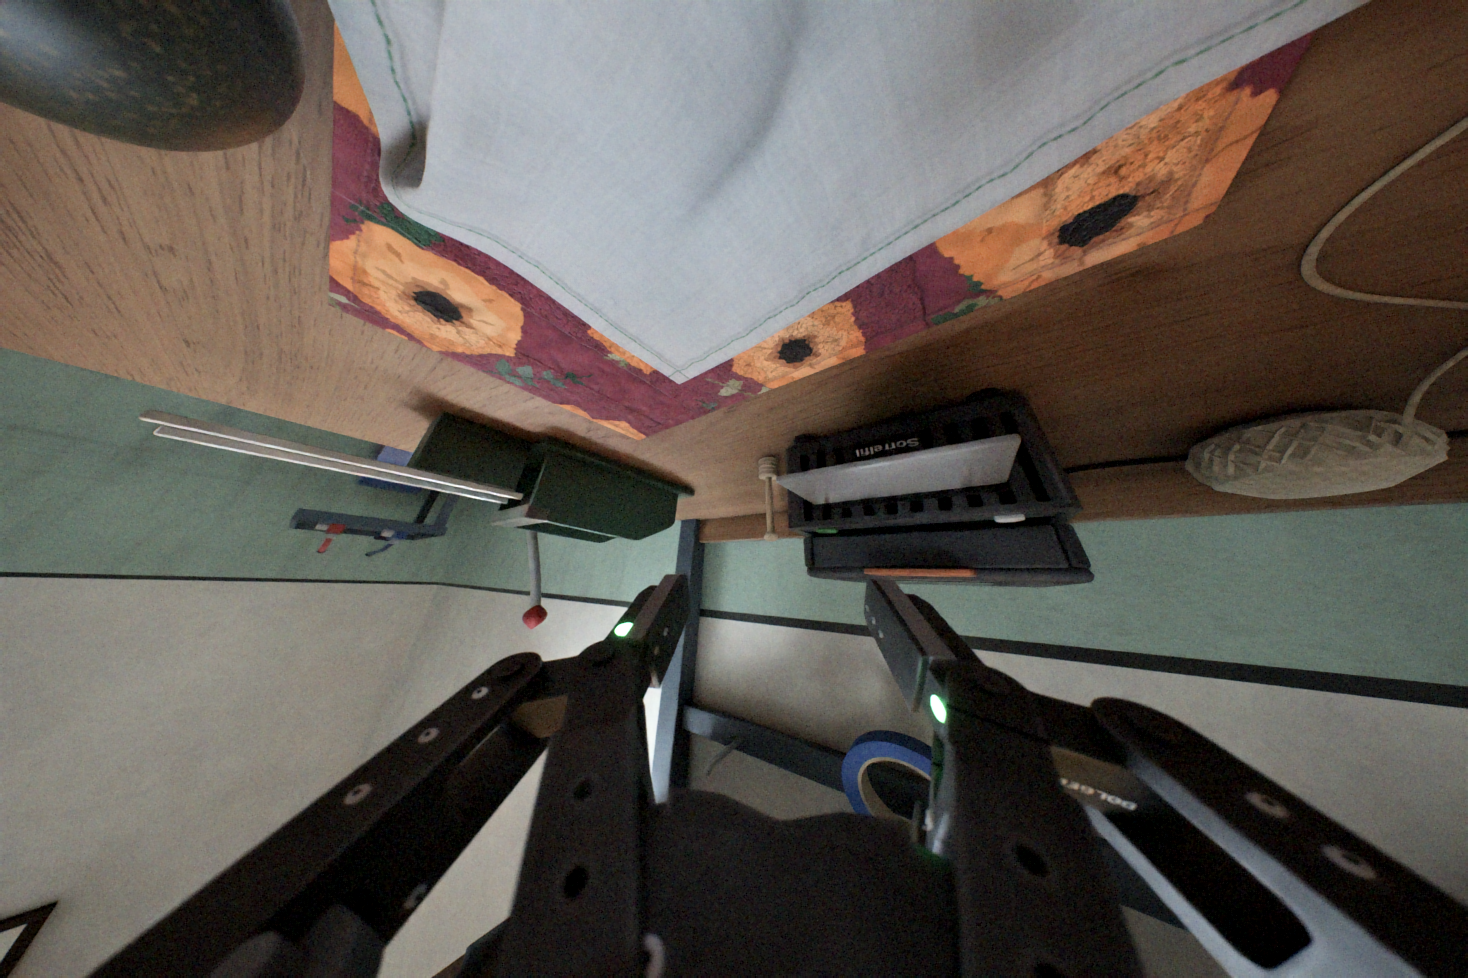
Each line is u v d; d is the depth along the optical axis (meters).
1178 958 0.232
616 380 0.199
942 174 0.094
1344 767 0.225
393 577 1.448
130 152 0.100
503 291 0.140
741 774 0.448
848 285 0.129
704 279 0.130
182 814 0.972
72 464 0.961
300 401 0.247
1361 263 0.117
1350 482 0.185
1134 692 0.288
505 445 0.283
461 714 0.057
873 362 0.179
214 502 1.134
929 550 0.212
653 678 0.081
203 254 0.132
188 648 1.038
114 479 1.005
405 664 1.389
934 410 0.223
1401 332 0.146
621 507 0.348
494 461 0.273
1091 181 0.095
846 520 0.218
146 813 0.933
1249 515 0.290
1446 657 0.220
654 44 0.064
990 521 0.304
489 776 0.061
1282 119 0.084
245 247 0.129
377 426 0.285
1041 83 0.077
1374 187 0.095
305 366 0.204
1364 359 0.162
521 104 0.073
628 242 0.116
